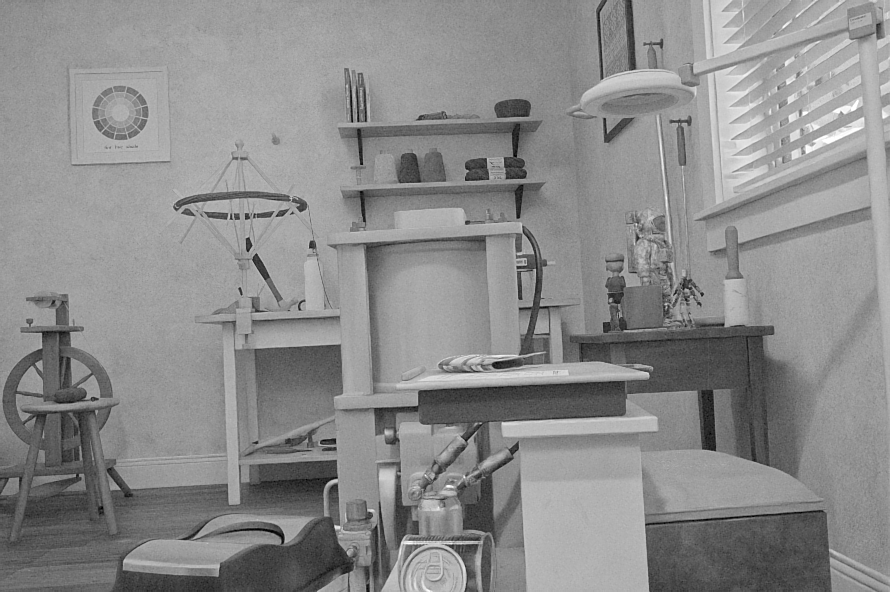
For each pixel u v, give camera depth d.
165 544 1.011
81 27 3.881
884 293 1.164
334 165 3.914
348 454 1.814
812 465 1.795
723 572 1.324
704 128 2.272
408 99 3.951
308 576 1.048
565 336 3.933
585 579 1.038
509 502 1.780
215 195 3.031
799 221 1.767
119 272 3.831
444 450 1.645
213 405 3.823
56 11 3.878
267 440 3.627
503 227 1.795
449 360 1.277
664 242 2.036
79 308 3.812
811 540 1.343
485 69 3.979
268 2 3.937
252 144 3.897
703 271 2.381
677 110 2.534
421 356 1.846
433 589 1.102
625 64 3.015
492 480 1.786
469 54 3.979
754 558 1.331
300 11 3.944
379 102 3.942
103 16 3.889
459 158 3.949
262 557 0.974
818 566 1.342
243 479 3.799
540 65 3.996
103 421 3.416
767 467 1.450
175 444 3.804
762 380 1.839
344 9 3.956
